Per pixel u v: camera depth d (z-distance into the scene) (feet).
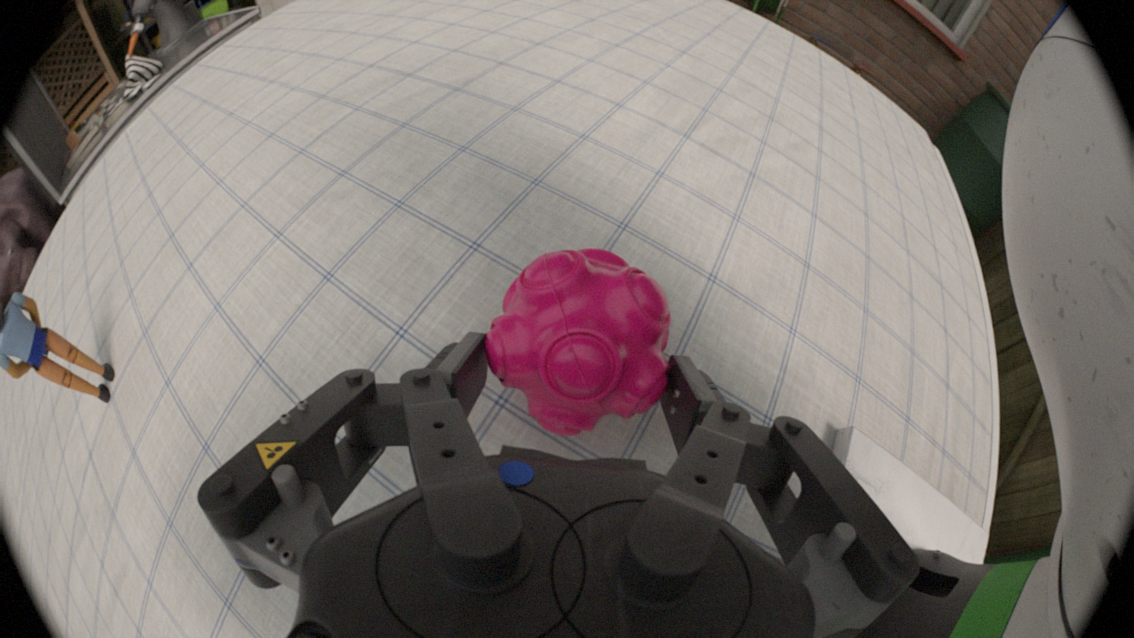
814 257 0.727
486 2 1.162
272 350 0.507
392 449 0.478
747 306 0.644
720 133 0.872
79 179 1.064
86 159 1.057
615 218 0.689
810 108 1.086
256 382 0.481
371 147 0.714
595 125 0.809
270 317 0.529
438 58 0.905
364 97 0.799
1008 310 2.580
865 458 0.495
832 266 0.727
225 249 0.570
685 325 0.611
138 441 0.377
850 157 0.980
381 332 0.546
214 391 0.459
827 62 1.502
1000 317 2.727
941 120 3.147
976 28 1.483
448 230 0.637
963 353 0.702
